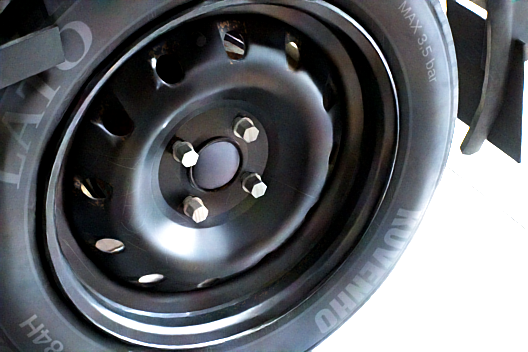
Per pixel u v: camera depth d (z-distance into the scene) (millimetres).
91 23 1013
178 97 1119
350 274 1336
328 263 1321
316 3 1129
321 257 1322
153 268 1208
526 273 1484
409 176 1306
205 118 1184
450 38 1251
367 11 1167
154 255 1197
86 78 1048
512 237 1545
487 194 1624
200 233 1242
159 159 1179
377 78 1226
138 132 1117
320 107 1216
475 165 1681
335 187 1319
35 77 1012
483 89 1345
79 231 1176
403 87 1243
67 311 1163
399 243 1347
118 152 1121
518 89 1343
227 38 1247
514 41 1312
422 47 1218
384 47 1204
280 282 1326
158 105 1115
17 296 1113
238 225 1260
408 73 1233
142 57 1114
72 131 1074
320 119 1222
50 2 997
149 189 1182
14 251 1088
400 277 1503
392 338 1414
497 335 1399
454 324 1423
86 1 1004
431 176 1321
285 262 1333
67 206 1160
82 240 1184
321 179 1265
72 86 1041
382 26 1185
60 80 1026
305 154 1241
